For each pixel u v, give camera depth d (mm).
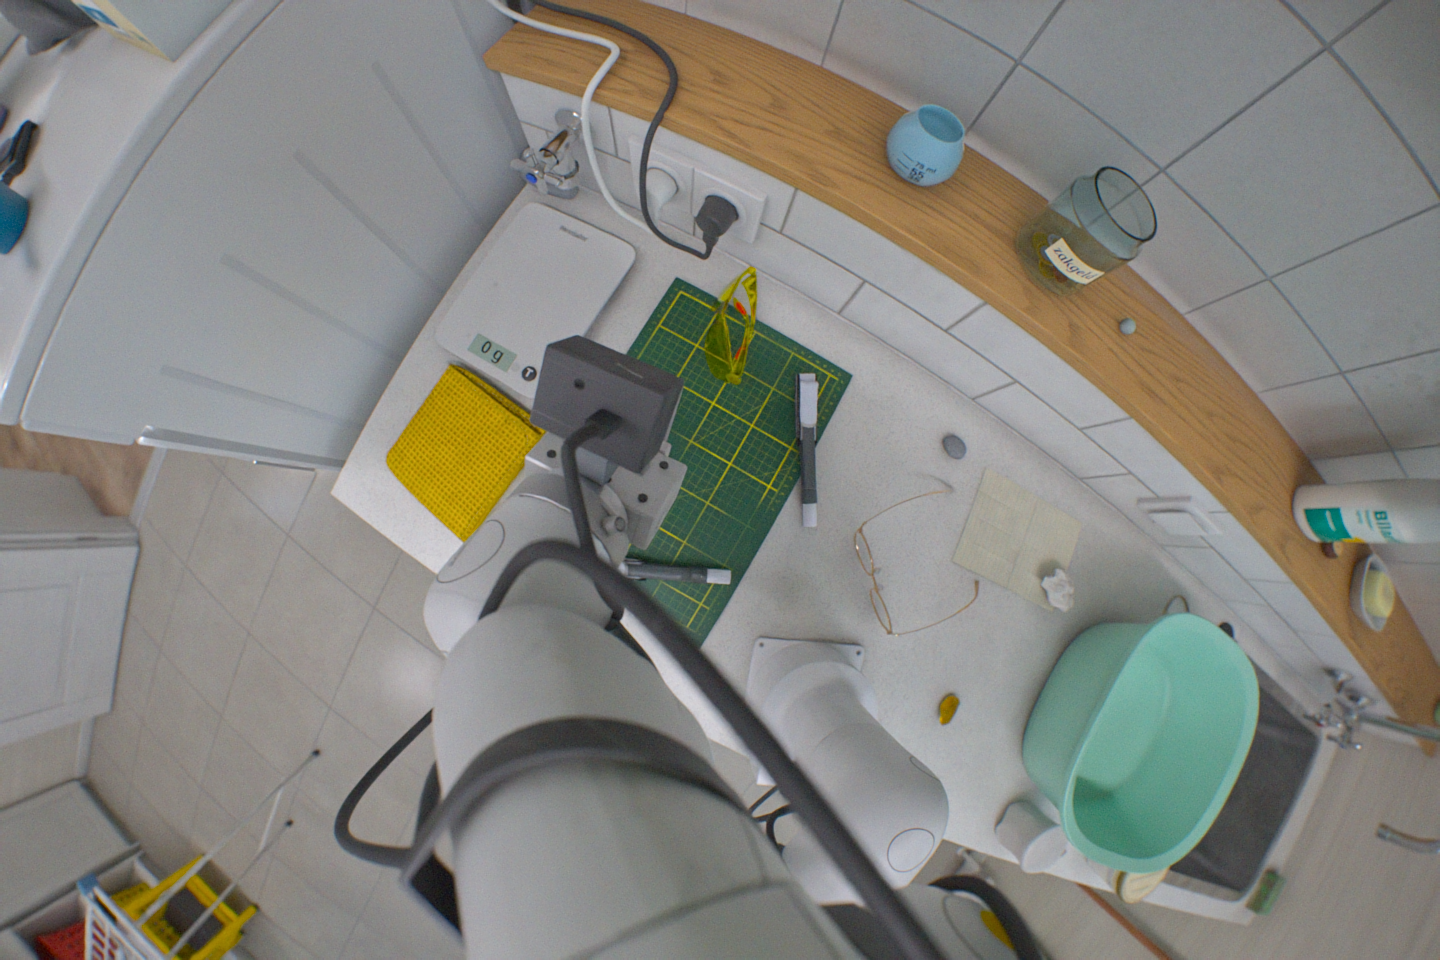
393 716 1358
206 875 1264
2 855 699
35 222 170
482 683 126
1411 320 151
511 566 150
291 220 334
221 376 345
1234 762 359
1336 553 294
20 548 881
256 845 1291
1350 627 304
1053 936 829
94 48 189
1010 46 246
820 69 361
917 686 503
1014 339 389
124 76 181
